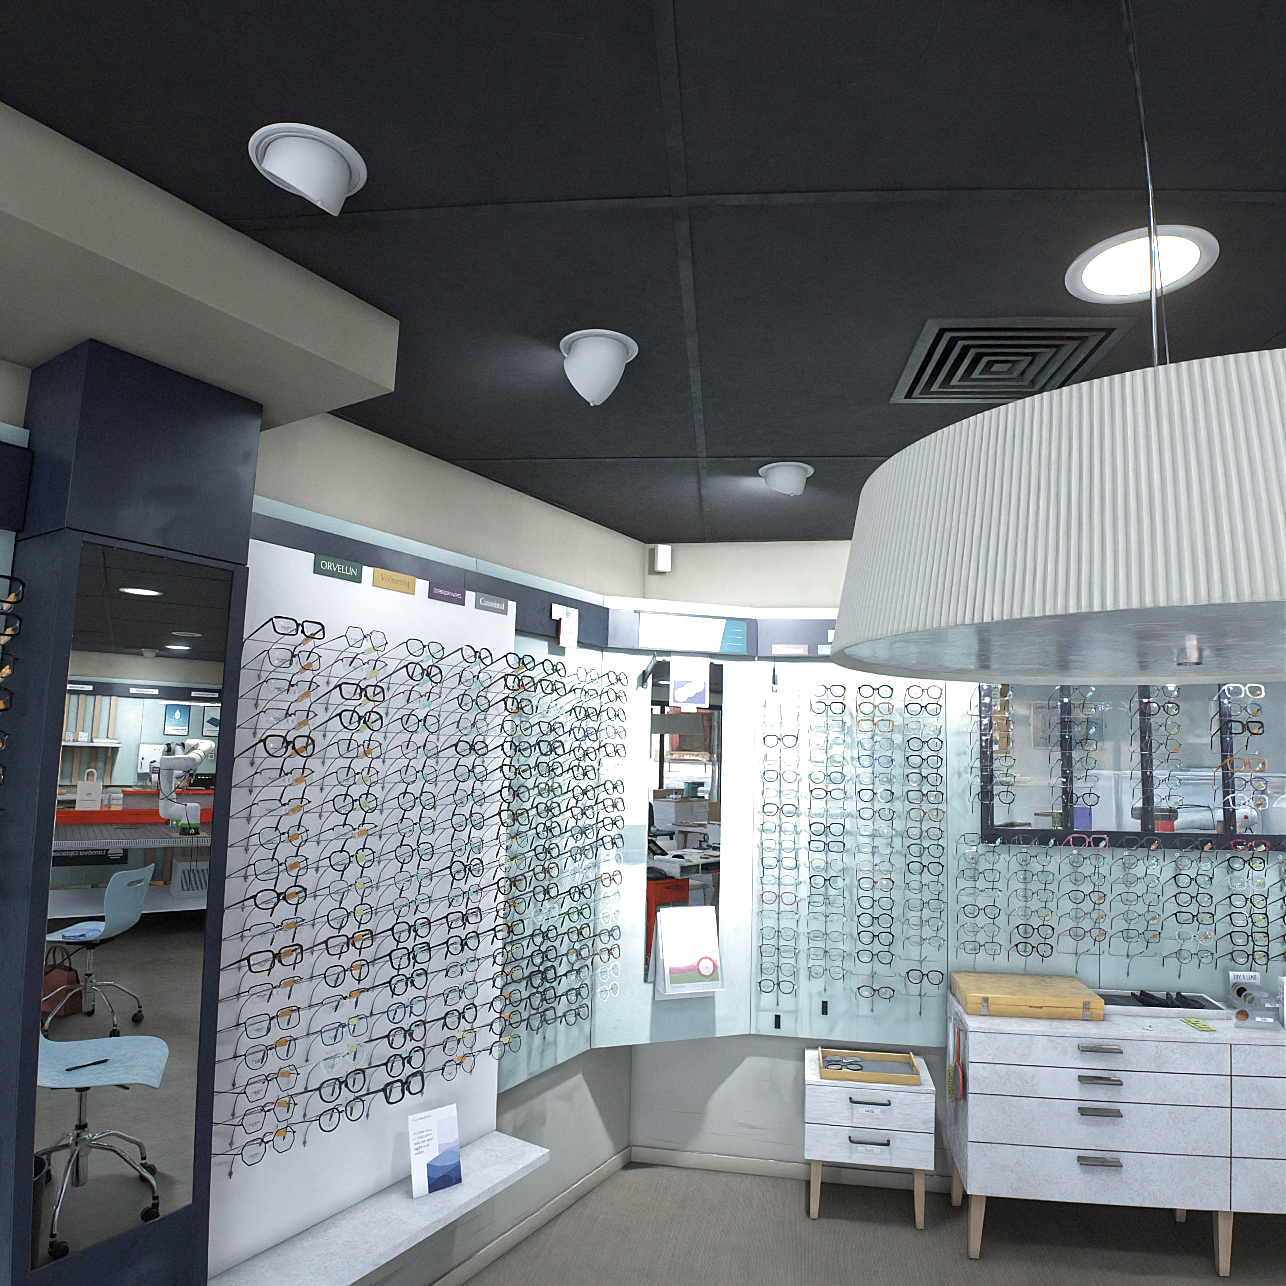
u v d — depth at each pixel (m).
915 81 1.026
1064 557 0.489
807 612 3.327
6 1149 1.279
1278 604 0.472
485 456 2.501
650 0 0.921
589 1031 2.970
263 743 1.727
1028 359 1.751
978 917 3.068
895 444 2.308
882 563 0.631
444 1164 2.122
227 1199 1.724
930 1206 2.903
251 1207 1.770
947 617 0.546
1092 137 1.105
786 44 0.978
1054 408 0.520
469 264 1.477
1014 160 1.161
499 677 2.564
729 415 2.142
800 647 3.281
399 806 2.029
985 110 1.069
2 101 1.064
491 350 1.812
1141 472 0.472
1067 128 1.091
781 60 1.003
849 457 2.417
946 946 3.076
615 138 1.151
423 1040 2.230
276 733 1.898
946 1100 2.994
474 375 1.940
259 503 1.944
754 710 3.317
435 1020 2.132
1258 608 0.487
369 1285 2.141
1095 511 0.483
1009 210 1.275
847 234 1.359
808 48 0.982
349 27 0.962
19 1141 1.269
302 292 1.483
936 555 0.569
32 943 1.311
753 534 3.346
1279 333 1.595
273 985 1.856
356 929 2.062
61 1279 1.301
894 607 0.598
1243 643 0.641
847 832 3.194
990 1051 2.620
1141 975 2.938
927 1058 3.079
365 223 1.357
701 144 1.158
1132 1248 2.612
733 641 3.282
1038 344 1.728
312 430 2.132
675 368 1.880
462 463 2.569
